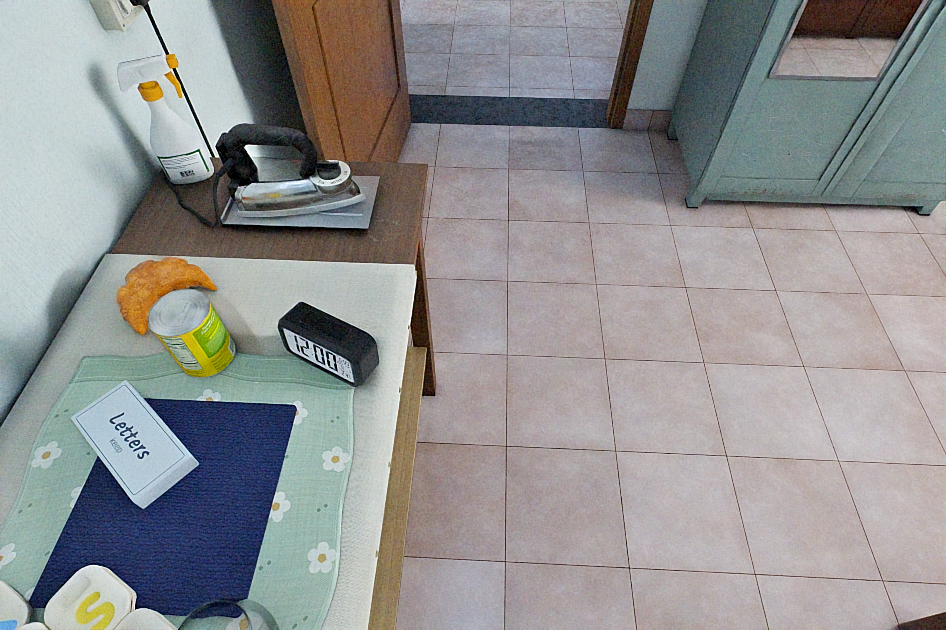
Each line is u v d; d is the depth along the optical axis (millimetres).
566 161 2322
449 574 1358
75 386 758
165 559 621
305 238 947
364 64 1772
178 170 1004
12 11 736
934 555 1384
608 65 2781
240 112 1410
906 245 2028
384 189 1023
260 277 880
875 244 2031
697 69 2089
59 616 571
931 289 1902
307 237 949
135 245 938
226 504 658
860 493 1478
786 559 1378
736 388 1670
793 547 1395
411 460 1257
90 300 852
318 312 743
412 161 2323
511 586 1342
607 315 1836
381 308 843
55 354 794
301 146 880
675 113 2323
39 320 800
